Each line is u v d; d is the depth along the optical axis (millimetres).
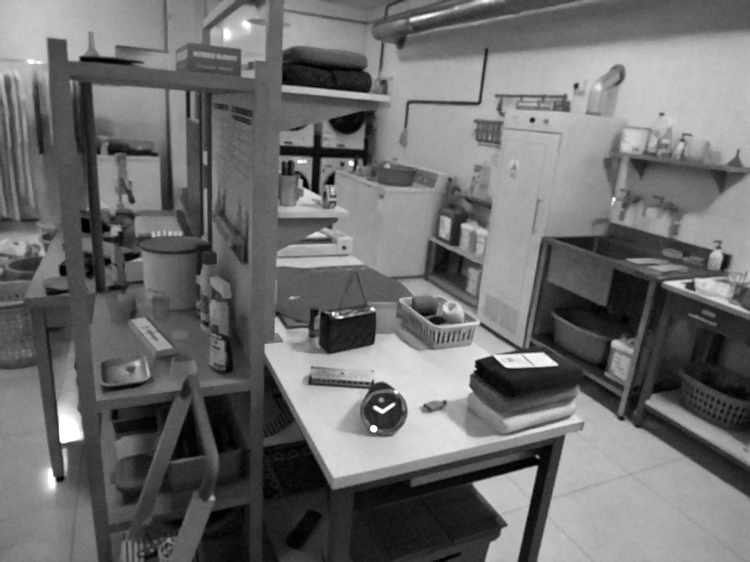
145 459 1557
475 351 1749
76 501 2126
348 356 1636
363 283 2289
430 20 5116
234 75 1241
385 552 1384
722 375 2985
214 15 2230
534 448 1446
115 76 1094
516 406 1282
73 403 2455
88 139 1831
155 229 3028
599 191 3738
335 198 1674
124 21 6244
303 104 1528
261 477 1549
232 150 1607
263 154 1270
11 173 5714
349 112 1592
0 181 5686
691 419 2797
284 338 1723
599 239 3752
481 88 5122
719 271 3056
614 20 3714
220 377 1444
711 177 3144
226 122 1680
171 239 1949
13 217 5905
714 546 2173
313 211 1629
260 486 1557
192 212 3341
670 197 3398
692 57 3212
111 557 1423
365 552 1583
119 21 6223
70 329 3655
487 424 1330
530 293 3766
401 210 5204
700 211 3219
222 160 1787
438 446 1223
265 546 1997
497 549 2077
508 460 1414
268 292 1639
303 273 2361
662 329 2846
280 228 1612
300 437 2368
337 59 1586
